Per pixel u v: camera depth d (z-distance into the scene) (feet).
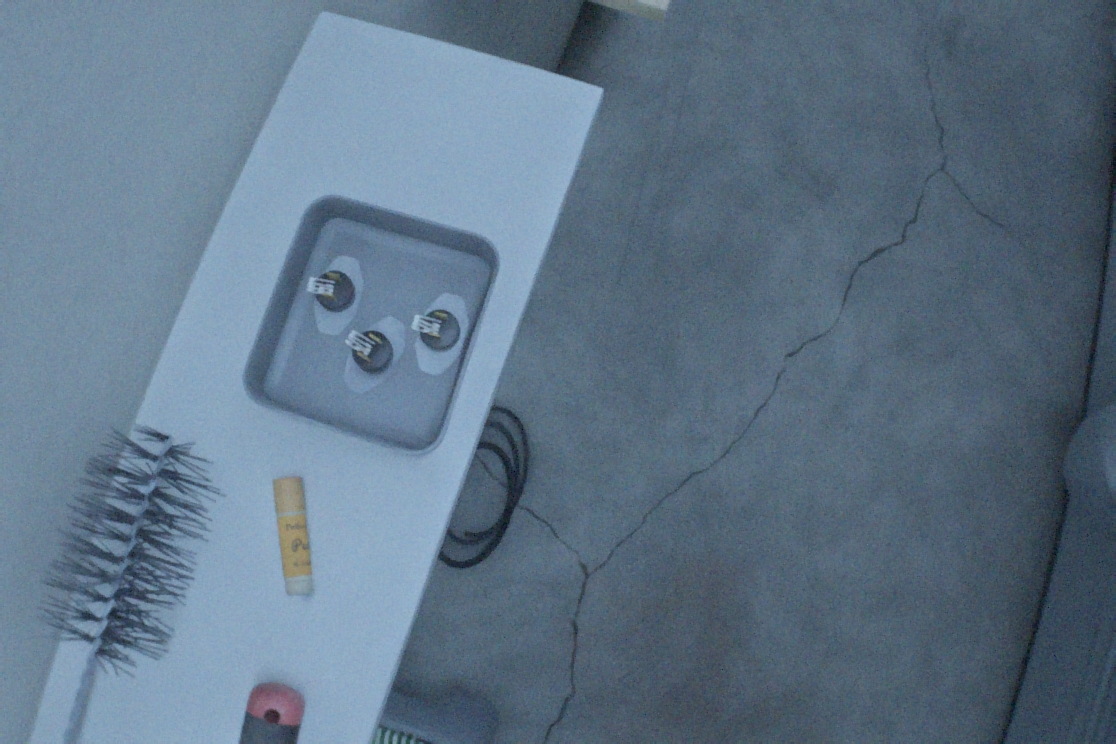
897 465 4.923
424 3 2.519
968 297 5.152
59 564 1.490
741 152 5.331
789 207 5.257
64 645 1.542
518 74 1.809
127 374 1.566
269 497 1.615
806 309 5.119
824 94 5.434
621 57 5.464
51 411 1.337
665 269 5.159
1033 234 5.254
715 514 4.856
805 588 4.769
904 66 5.499
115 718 1.514
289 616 1.568
